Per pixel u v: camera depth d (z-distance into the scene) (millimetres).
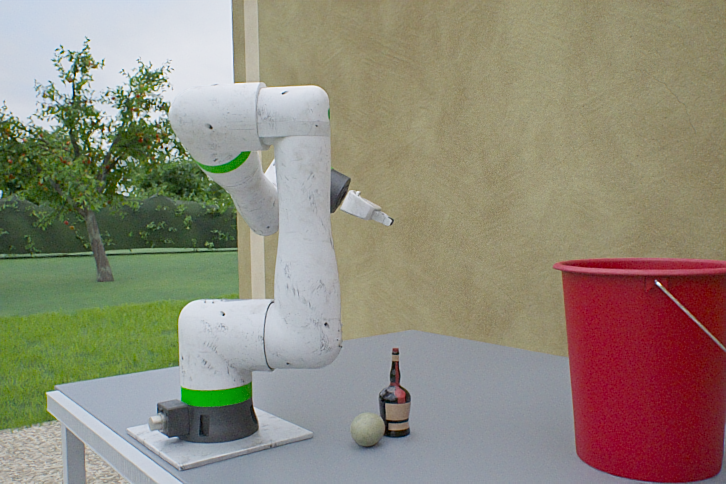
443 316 2651
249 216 1572
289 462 1166
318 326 1227
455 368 1853
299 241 1221
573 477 1075
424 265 2724
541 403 1496
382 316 2946
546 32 2220
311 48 3285
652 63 1941
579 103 2134
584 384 1111
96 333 7186
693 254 1872
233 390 1263
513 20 2323
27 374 5472
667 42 1904
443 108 2603
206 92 1224
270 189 1548
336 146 3158
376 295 2972
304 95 1206
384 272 2923
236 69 3888
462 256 2557
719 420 1059
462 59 2515
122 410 1507
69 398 1634
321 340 1232
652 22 1936
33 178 13500
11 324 8122
